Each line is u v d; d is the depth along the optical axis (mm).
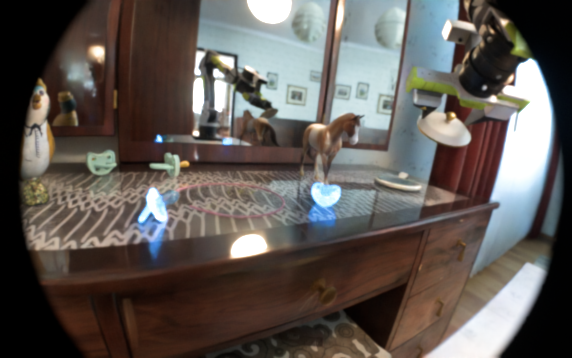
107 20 408
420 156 1118
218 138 592
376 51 715
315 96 692
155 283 189
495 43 218
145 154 525
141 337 206
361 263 336
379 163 988
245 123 615
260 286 258
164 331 217
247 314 261
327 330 476
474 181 830
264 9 556
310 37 634
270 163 688
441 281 513
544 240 2156
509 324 168
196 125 559
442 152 721
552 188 2068
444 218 402
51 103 384
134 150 512
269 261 240
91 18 386
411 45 902
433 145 1150
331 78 703
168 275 192
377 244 342
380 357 417
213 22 512
